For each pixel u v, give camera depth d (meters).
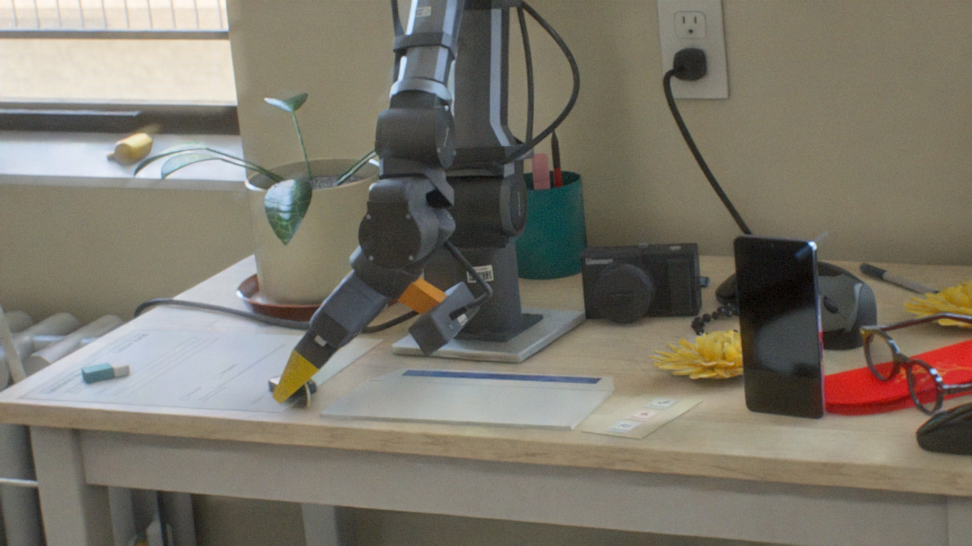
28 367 3.205
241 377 2.725
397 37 2.614
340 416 2.580
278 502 3.340
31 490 3.277
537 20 2.761
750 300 2.465
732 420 2.481
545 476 2.528
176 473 2.703
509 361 2.692
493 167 2.712
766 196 2.962
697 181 2.991
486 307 2.736
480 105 2.726
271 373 2.729
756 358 2.478
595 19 2.990
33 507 3.281
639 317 2.759
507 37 2.753
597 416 2.524
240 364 2.766
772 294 2.452
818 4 2.878
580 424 2.507
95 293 3.369
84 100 3.541
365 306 2.559
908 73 2.858
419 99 2.564
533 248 2.948
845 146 2.909
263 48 3.175
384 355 2.753
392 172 2.545
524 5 2.766
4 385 3.227
